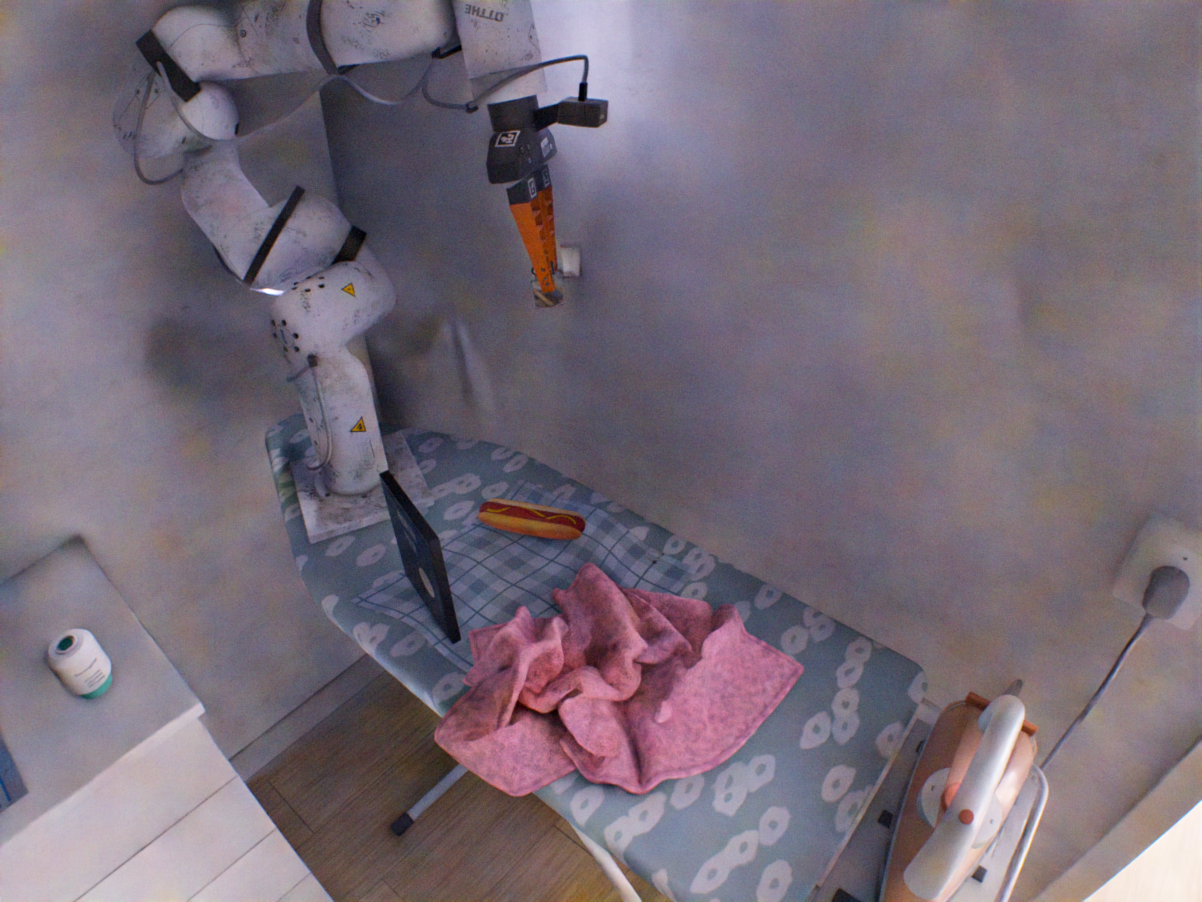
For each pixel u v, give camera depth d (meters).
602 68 0.761
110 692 0.840
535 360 1.090
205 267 1.089
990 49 0.512
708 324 0.847
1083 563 0.671
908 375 0.710
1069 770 0.794
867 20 0.564
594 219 0.879
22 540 1.002
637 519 1.011
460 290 1.126
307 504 1.015
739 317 0.813
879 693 0.780
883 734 0.739
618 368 0.982
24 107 0.786
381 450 1.023
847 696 0.779
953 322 0.652
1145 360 0.547
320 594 0.904
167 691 0.847
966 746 0.665
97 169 0.897
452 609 0.808
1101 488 0.624
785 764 0.717
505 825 1.520
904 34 0.550
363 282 0.901
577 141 0.835
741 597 0.897
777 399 0.834
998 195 0.568
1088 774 0.777
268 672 1.534
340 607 0.886
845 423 0.788
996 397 0.657
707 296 0.827
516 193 0.714
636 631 0.827
